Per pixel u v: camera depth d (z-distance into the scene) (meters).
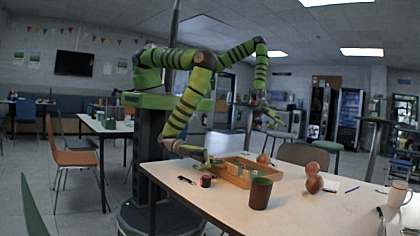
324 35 3.854
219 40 5.607
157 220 1.228
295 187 0.763
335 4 2.471
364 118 1.412
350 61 5.290
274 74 8.180
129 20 4.382
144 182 1.371
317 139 5.938
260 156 1.006
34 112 2.913
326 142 1.832
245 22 4.028
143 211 1.315
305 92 7.149
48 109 4.026
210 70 0.846
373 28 2.754
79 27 4.303
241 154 1.276
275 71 8.148
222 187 0.746
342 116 5.430
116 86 5.166
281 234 0.445
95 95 4.819
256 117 8.453
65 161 1.510
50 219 1.259
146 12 3.897
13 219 1.041
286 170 0.990
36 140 3.288
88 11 3.719
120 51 5.113
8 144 2.640
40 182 1.805
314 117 6.246
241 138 6.312
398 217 0.404
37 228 0.337
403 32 2.351
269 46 5.538
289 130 7.234
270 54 6.360
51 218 1.278
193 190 0.700
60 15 3.768
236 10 3.495
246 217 0.535
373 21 2.513
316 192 0.673
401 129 2.442
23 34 3.417
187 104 0.847
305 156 1.266
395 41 2.849
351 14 2.591
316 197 0.659
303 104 7.204
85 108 4.632
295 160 1.313
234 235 0.470
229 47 6.254
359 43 3.710
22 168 1.979
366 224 0.424
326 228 0.448
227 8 3.457
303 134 7.158
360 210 0.516
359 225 0.429
